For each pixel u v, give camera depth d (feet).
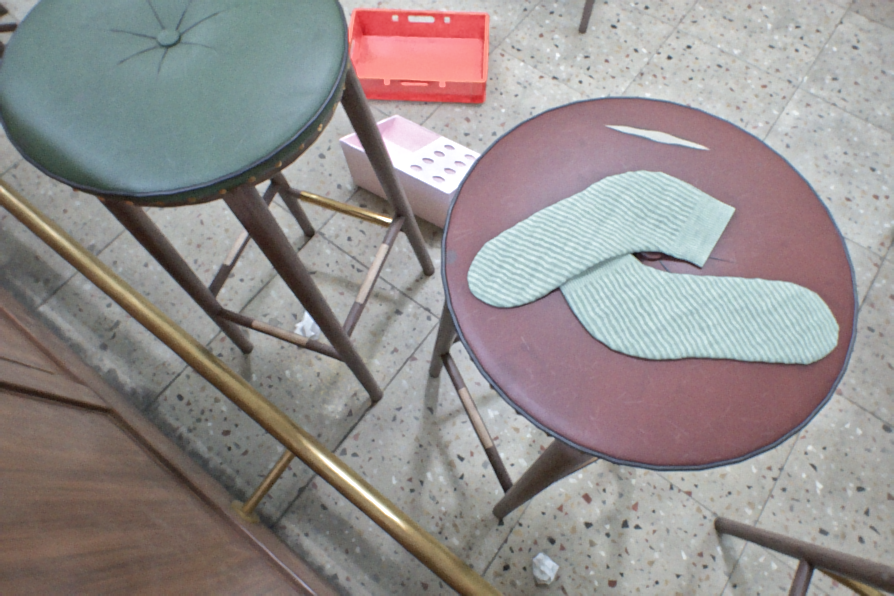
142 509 2.157
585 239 1.282
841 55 4.897
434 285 3.987
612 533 3.335
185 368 3.734
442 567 2.654
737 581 3.235
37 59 1.572
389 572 3.247
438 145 4.173
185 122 1.476
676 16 5.082
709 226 1.322
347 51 1.652
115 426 2.830
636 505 3.399
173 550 2.032
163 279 3.998
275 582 2.459
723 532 3.280
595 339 1.229
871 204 4.277
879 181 4.362
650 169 1.405
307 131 1.559
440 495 3.418
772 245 1.326
